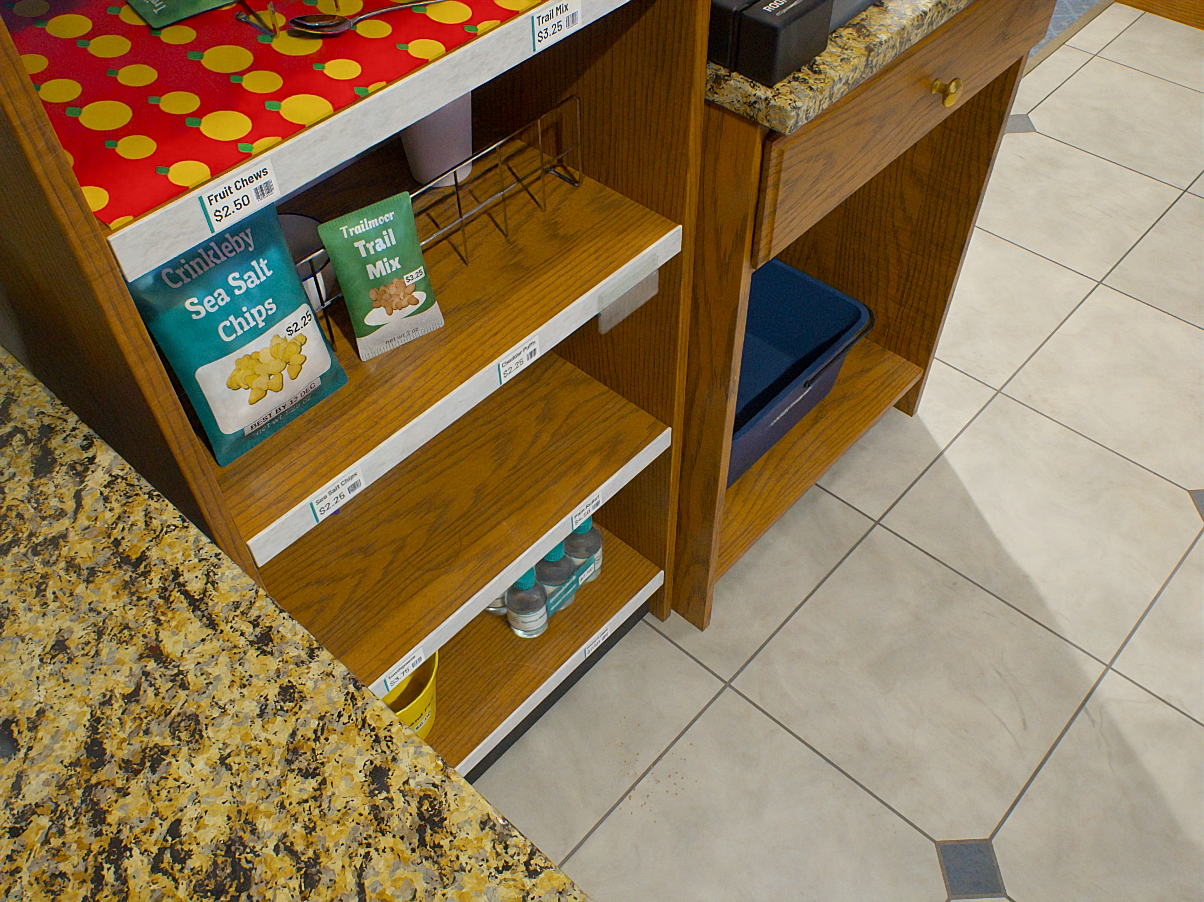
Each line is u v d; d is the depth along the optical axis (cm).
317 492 86.4
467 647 147.5
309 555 120.1
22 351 90.3
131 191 63.6
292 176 67.9
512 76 112.9
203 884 51.0
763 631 164.2
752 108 95.9
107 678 58.3
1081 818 144.6
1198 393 194.3
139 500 66.2
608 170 111.0
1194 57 267.6
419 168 111.5
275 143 67.0
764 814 145.8
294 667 58.4
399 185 113.5
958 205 159.1
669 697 157.3
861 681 158.4
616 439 130.3
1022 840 142.8
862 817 145.2
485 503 124.3
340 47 73.9
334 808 53.3
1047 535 174.7
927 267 169.8
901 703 156.0
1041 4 128.9
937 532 175.5
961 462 185.0
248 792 53.9
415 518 123.1
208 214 64.7
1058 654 160.6
